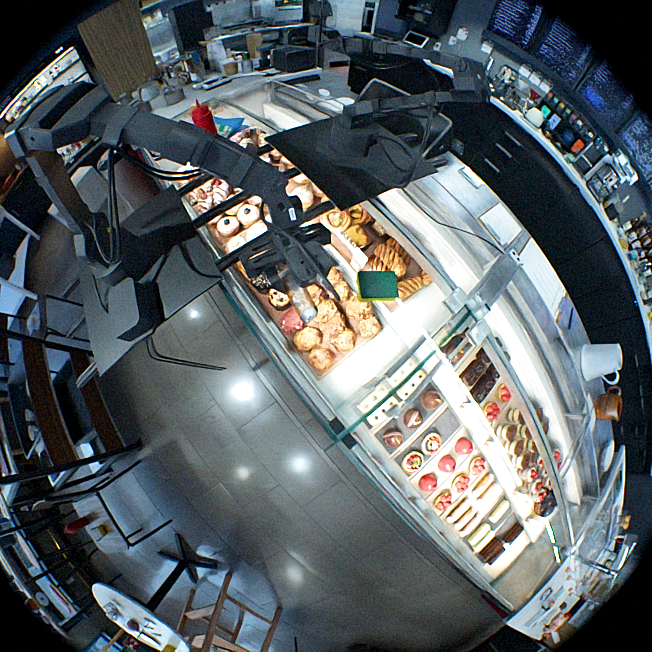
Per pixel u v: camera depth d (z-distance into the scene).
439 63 0.168
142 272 0.417
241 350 1.309
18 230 1.202
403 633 0.789
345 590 0.969
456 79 0.176
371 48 0.221
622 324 0.780
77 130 0.084
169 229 0.453
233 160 0.207
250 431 1.214
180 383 1.253
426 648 0.659
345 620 0.876
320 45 0.258
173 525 1.039
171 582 0.688
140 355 1.277
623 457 0.342
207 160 0.196
